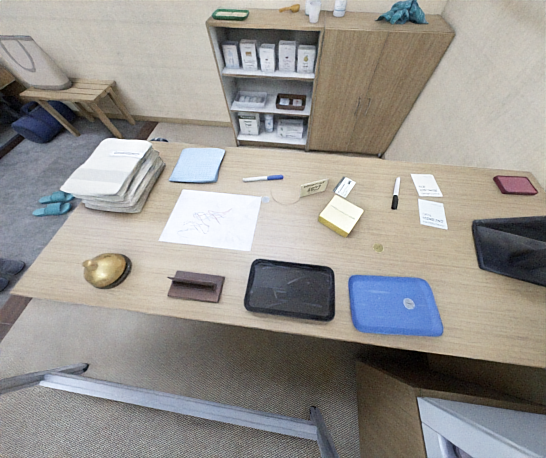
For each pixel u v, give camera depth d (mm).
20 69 1490
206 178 591
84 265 395
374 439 711
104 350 1044
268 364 1012
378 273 459
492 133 764
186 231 516
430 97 1169
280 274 454
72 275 458
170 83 1699
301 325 405
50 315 1130
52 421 905
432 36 1020
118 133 1865
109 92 1741
